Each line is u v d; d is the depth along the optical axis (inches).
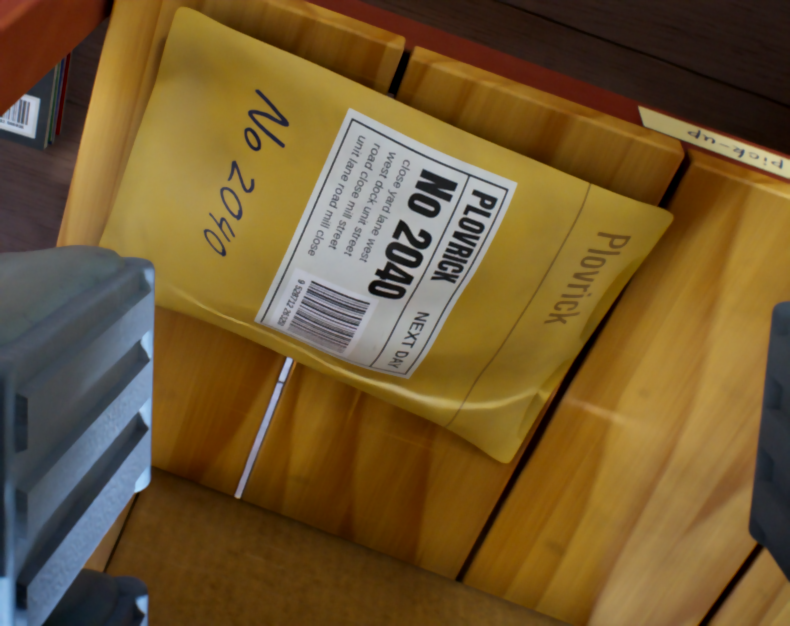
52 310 2.79
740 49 29.48
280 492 23.70
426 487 23.06
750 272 19.76
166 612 20.73
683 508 22.37
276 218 18.86
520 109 18.97
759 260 19.63
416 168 18.61
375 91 18.93
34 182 34.49
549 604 24.07
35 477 2.52
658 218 19.06
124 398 3.14
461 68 19.06
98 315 2.95
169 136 19.62
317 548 23.42
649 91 30.36
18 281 2.94
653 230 19.22
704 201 19.27
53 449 2.66
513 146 19.30
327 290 19.16
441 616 23.01
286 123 18.81
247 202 18.99
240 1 18.80
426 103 19.17
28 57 15.92
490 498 22.96
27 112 32.04
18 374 2.42
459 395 21.12
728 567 22.90
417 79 18.99
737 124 30.43
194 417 23.09
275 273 19.22
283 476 23.48
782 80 29.70
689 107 30.40
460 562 23.88
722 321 20.29
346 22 18.98
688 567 23.05
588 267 19.46
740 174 19.15
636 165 19.14
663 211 18.96
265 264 19.17
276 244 18.95
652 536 22.81
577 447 22.05
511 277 19.25
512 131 19.18
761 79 29.77
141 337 3.28
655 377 21.05
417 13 30.28
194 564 21.92
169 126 19.59
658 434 21.63
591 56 30.14
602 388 21.33
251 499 23.90
